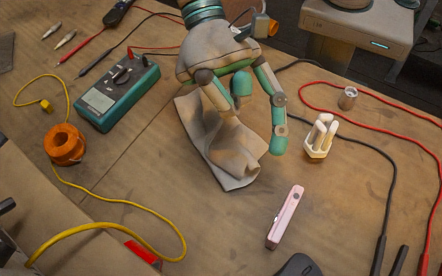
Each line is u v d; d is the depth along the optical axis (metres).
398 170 0.525
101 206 0.463
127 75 0.604
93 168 0.509
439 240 0.430
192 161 0.531
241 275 0.404
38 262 0.168
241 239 0.442
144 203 0.473
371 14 0.841
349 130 0.585
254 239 0.442
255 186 0.504
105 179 0.497
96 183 0.491
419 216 0.462
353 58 1.991
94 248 0.181
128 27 0.777
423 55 1.650
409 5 0.870
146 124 0.580
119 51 0.715
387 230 0.449
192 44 0.380
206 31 0.390
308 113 0.611
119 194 0.480
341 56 1.001
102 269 0.172
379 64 1.961
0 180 0.205
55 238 0.155
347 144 0.563
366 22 0.814
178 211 0.468
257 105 0.622
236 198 0.488
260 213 0.471
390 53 0.813
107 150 0.536
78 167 0.507
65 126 0.518
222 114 0.392
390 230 0.449
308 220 0.464
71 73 0.661
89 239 0.185
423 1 2.526
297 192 0.442
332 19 0.828
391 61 1.985
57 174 0.490
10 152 0.224
